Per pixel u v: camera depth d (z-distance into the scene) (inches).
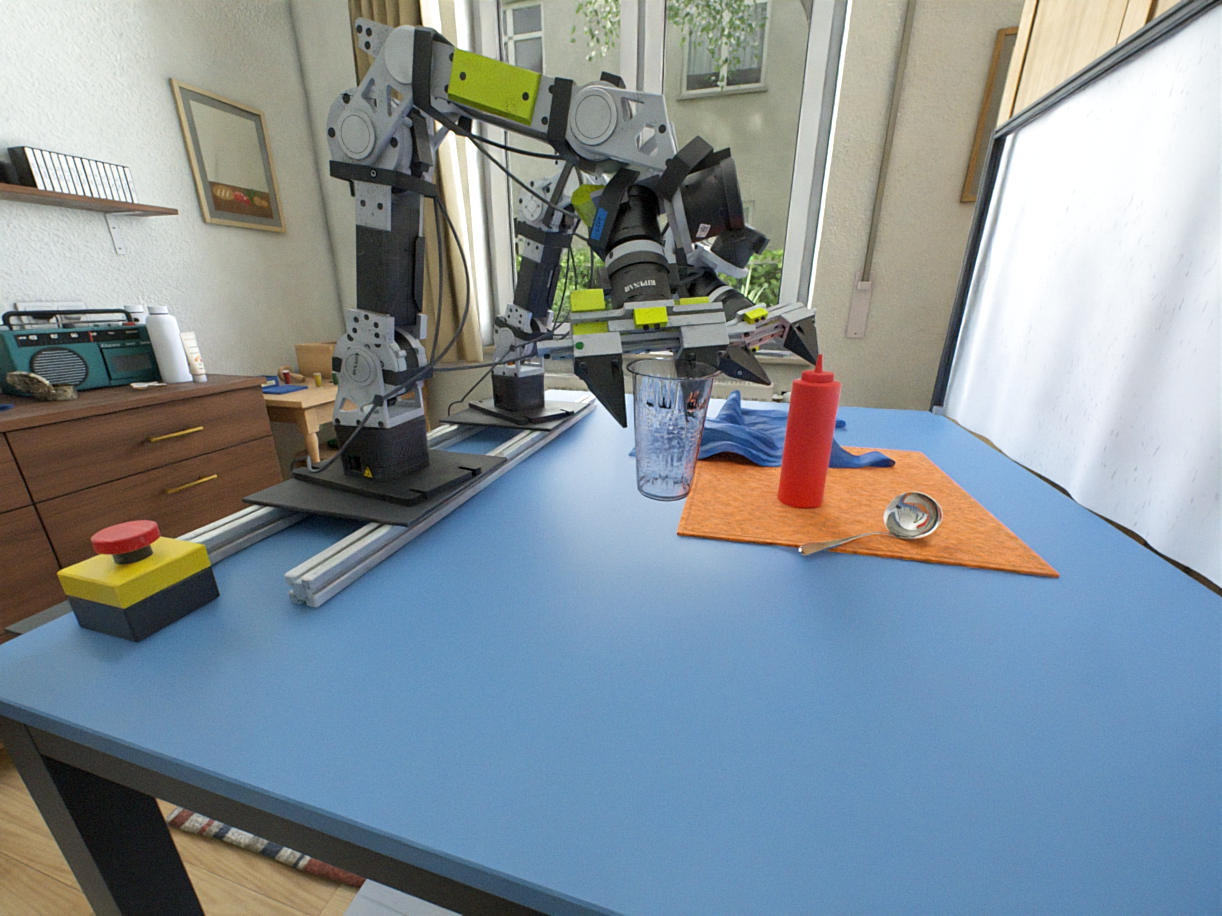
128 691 13.46
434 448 33.22
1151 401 22.16
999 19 57.43
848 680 13.87
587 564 19.79
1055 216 30.45
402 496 21.73
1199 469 19.40
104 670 14.21
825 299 71.73
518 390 36.91
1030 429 30.86
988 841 9.79
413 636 15.63
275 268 81.91
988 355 37.71
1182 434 20.42
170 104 65.50
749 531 22.23
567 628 16.01
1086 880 9.14
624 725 12.42
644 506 25.18
